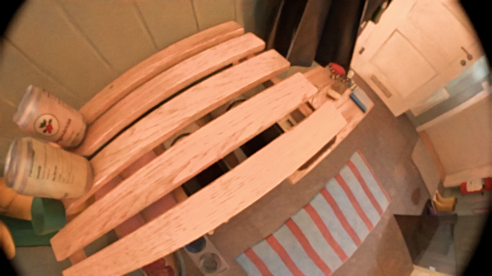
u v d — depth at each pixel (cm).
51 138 12.0
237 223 92.1
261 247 85.8
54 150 10.0
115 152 17.1
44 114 9.9
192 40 23.8
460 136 65.7
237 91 20.2
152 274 69.5
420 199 88.8
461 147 66.4
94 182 15.6
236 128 18.1
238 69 21.1
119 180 30.6
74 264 12.0
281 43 40.1
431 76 63.1
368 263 75.9
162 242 13.7
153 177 16.1
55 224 10.9
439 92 68.3
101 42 15.8
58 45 10.5
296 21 34.6
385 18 73.1
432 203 84.7
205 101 19.3
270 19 33.2
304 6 29.8
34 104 8.2
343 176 100.0
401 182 96.4
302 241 86.5
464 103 47.7
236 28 24.9
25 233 14.9
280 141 17.5
